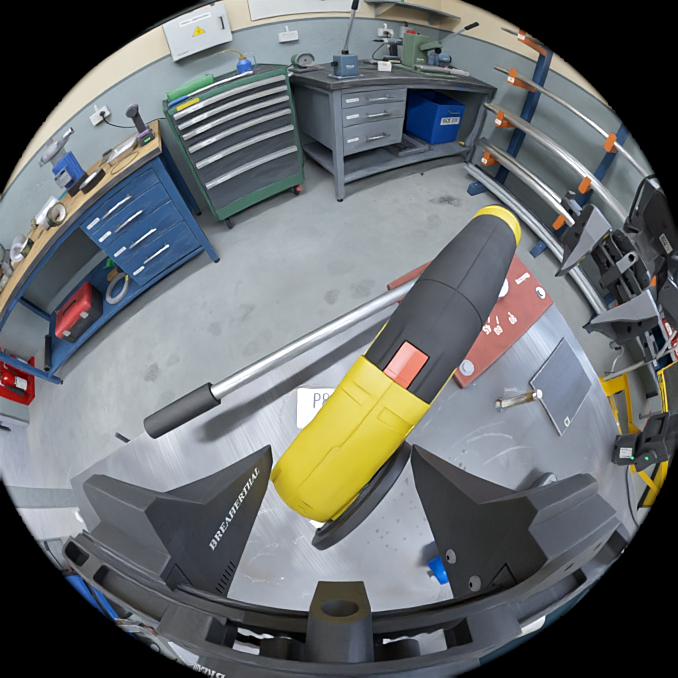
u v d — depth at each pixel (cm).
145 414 115.2
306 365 33.8
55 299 126.9
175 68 66.7
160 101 81.0
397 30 88.0
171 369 124.1
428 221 151.8
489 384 31.4
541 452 26.9
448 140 164.0
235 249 150.5
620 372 76.2
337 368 33.5
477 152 168.7
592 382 29.4
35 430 107.7
